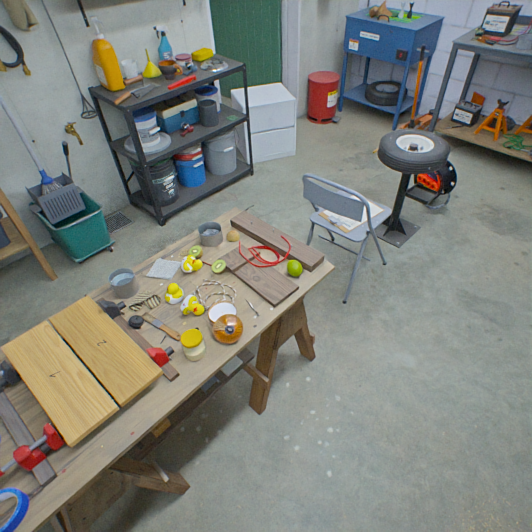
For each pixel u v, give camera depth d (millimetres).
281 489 1658
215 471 1711
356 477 1687
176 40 2733
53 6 2163
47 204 2422
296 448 1772
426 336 2185
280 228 2866
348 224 2165
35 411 1145
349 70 4384
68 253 2582
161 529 1567
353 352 2116
